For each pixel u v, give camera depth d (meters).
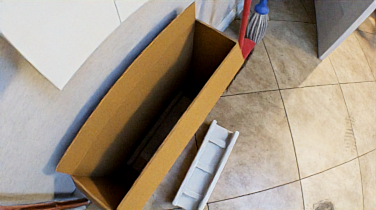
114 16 0.138
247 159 0.945
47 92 0.313
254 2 1.204
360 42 1.250
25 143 0.311
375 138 1.043
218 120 0.979
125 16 0.150
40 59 0.098
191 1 0.598
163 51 0.549
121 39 0.434
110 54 0.434
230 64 0.585
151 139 0.896
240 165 0.935
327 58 1.148
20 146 0.298
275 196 0.910
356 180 0.960
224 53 0.662
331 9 0.999
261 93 1.034
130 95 0.532
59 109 0.374
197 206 0.846
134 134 0.748
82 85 0.407
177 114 0.934
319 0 1.186
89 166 0.530
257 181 0.922
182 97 0.955
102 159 0.594
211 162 0.898
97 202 0.448
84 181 0.485
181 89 0.979
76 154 0.435
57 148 0.435
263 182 0.923
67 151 0.397
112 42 0.412
